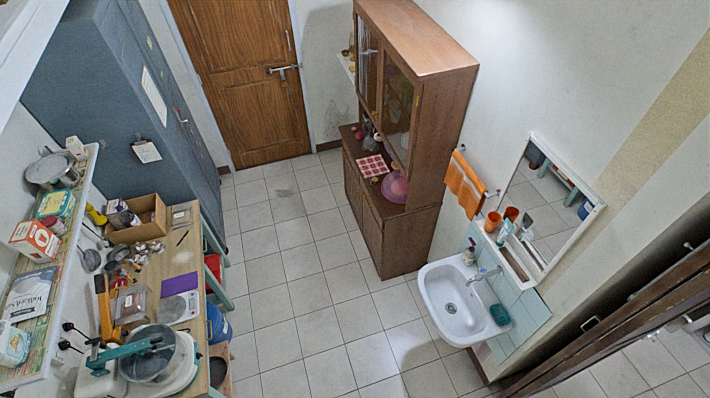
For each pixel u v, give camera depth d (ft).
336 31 9.414
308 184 11.386
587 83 3.355
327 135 11.943
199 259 6.667
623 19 2.890
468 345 5.539
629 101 3.014
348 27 9.438
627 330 3.773
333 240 9.983
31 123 5.475
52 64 5.095
